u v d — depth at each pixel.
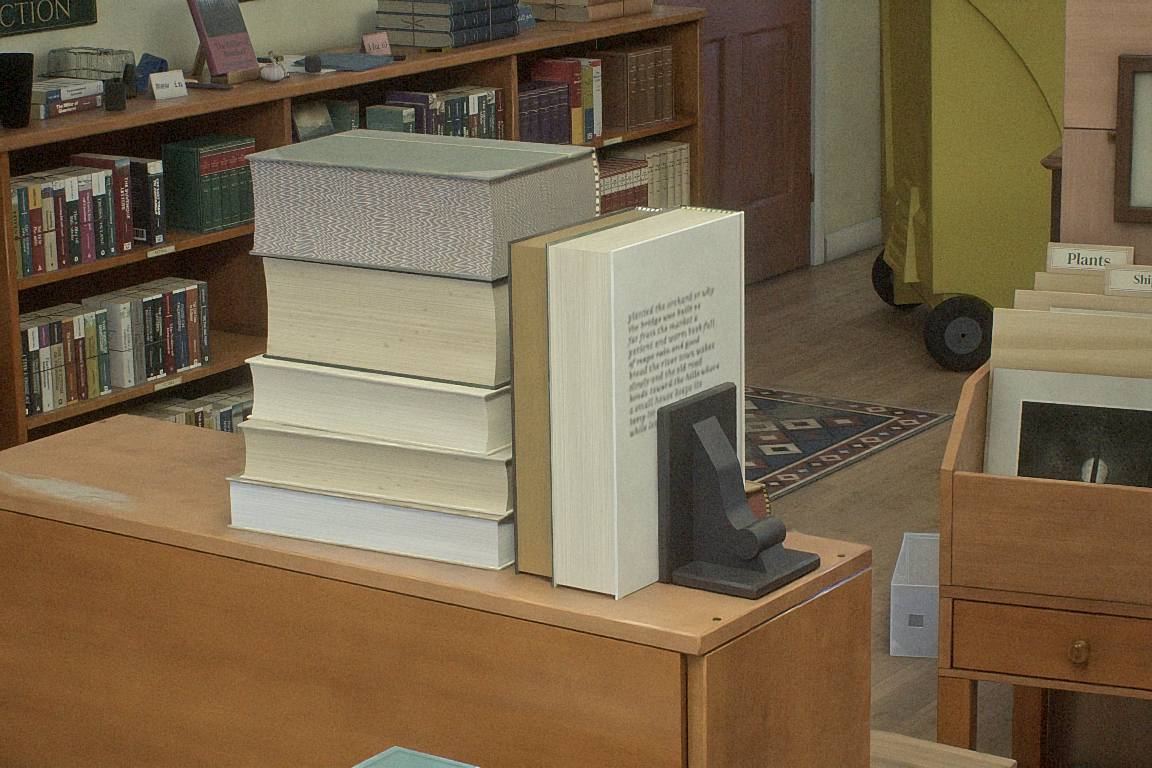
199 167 5.904
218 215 5.967
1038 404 3.802
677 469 2.293
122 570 2.539
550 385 2.263
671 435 2.278
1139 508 3.593
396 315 2.391
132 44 6.175
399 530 2.395
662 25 7.246
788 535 2.434
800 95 8.619
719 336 2.348
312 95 6.659
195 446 2.760
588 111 7.067
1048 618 3.674
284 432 2.439
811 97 8.675
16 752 2.677
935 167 7.292
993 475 3.666
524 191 2.348
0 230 5.447
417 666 2.356
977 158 7.295
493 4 6.750
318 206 2.402
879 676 5.121
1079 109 4.029
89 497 2.587
